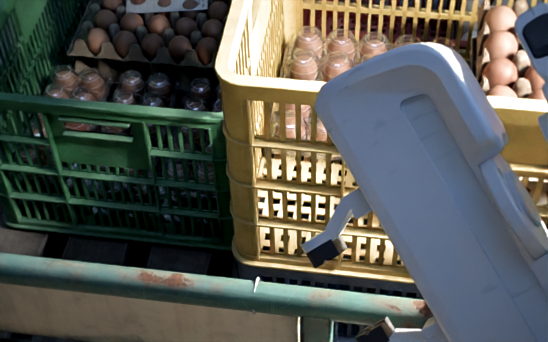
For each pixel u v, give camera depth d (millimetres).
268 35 1234
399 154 478
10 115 1577
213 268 1717
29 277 693
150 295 685
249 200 1088
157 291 683
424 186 476
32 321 774
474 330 478
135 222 1566
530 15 500
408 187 479
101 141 1427
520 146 973
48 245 1734
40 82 1694
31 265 694
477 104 456
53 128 1422
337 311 669
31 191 1544
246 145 1015
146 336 766
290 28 1407
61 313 759
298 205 1091
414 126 476
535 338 471
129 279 685
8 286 740
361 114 481
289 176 1261
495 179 457
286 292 674
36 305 755
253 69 1134
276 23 1311
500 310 473
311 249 508
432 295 482
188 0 1716
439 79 459
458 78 456
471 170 471
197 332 751
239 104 977
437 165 476
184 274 687
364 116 481
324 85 486
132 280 685
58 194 1537
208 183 1464
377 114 479
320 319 675
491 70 1149
